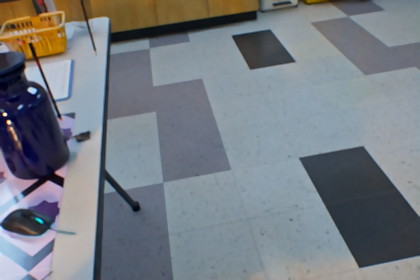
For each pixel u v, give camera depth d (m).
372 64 2.506
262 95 2.339
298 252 1.444
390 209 1.561
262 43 2.923
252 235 1.526
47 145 0.692
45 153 0.694
